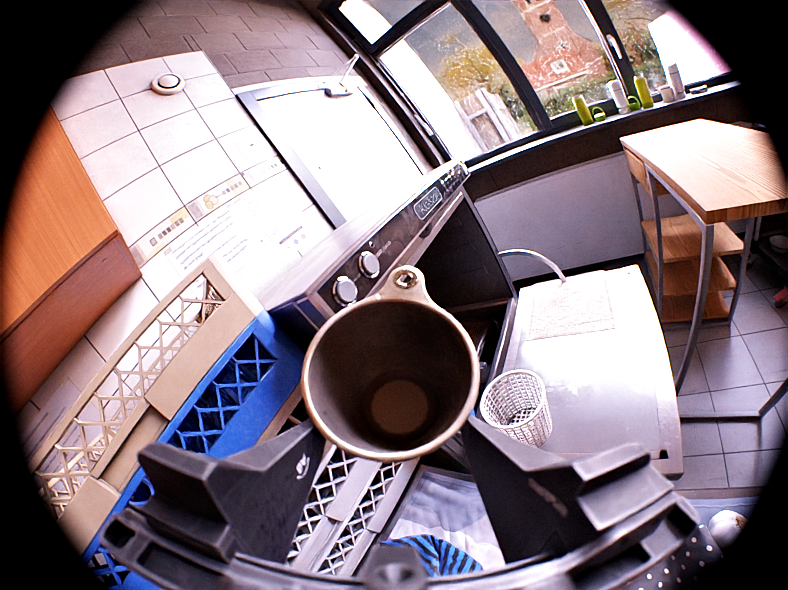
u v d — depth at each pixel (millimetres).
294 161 894
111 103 310
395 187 1359
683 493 127
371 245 313
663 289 846
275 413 273
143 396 161
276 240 831
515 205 1516
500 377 428
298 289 281
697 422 512
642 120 779
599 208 1209
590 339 487
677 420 229
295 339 351
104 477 103
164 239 529
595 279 598
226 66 635
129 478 123
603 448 302
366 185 1194
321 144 1014
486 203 1609
